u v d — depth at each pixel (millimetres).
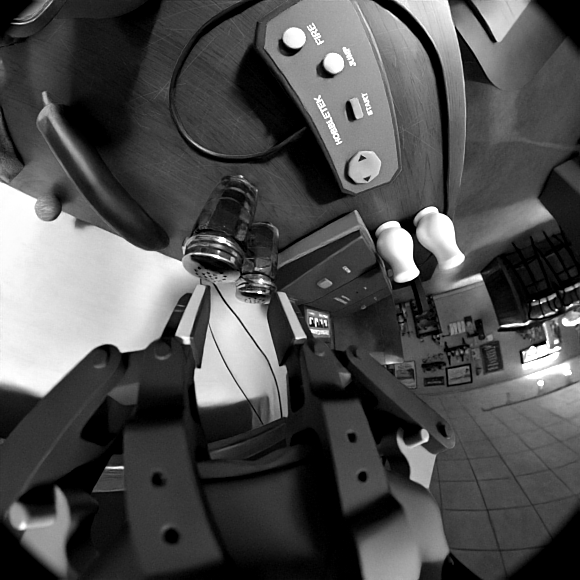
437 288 1971
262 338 437
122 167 77
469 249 893
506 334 1003
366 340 448
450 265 104
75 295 120
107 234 183
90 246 153
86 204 93
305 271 169
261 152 92
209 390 268
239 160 101
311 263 166
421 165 85
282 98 58
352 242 135
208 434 216
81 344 111
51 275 85
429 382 1866
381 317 444
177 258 242
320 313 290
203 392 256
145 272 242
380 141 65
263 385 379
